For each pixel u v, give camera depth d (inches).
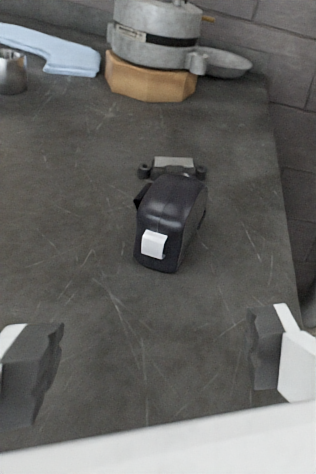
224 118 18.80
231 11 28.29
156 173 11.66
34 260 7.88
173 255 8.13
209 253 9.50
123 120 15.40
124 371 6.31
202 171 12.45
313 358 3.40
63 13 27.00
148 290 7.96
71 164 11.49
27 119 13.33
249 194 12.68
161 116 16.86
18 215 8.94
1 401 2.95
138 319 7.27
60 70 18.24
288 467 1.99
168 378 6.40
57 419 5.44
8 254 7.84
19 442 5.09
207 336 7.33
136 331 7.03
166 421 5.79
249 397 6.47
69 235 8.79
